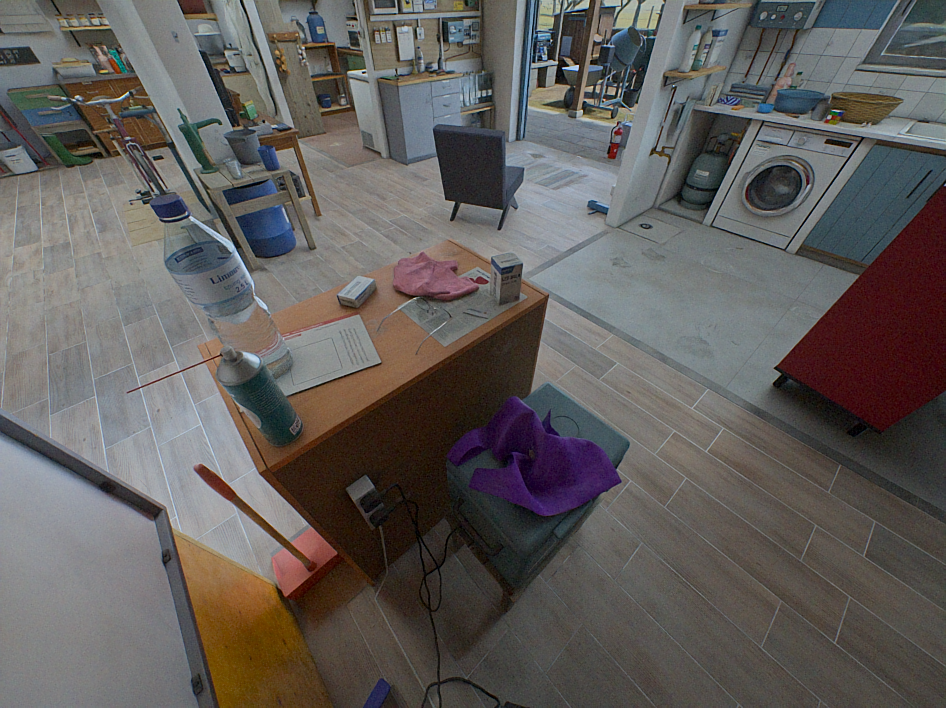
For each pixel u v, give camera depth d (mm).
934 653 1153
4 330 2338
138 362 2118
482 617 1232
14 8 4138
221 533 1435
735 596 1267
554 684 1111
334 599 1274
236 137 2514
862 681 1108
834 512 1467
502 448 894
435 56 4399
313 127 5479
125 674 473
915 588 1278
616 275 2714
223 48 5134
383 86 4097
